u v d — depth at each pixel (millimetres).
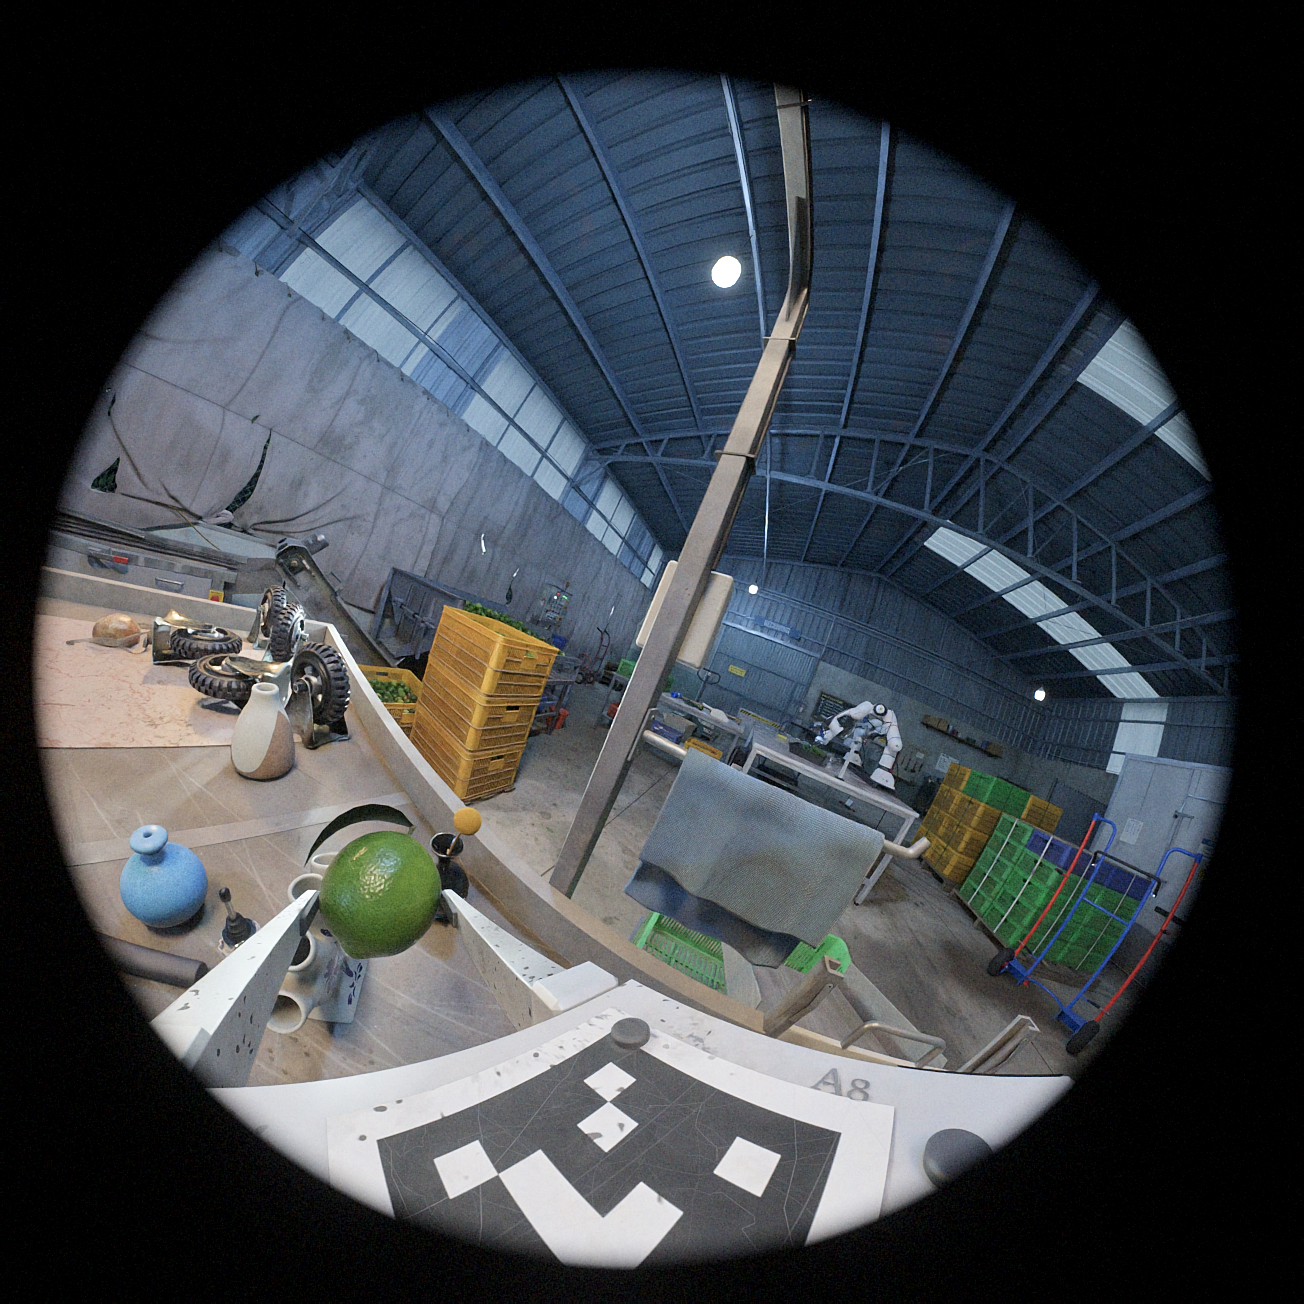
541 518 4100
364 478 1925
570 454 4138
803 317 255
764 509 5320
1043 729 3879
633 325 2160
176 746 164
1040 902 792
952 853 1889
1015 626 3643
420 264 1158
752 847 237
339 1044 79
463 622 1306
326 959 98
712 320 1967
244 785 216
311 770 322
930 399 1801
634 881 294
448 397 2272
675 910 279
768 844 230
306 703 355
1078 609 2140
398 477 2201
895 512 3961
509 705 1348
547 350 2558
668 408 3393
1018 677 4395
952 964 861
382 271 974
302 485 1466
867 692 6014
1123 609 1446
